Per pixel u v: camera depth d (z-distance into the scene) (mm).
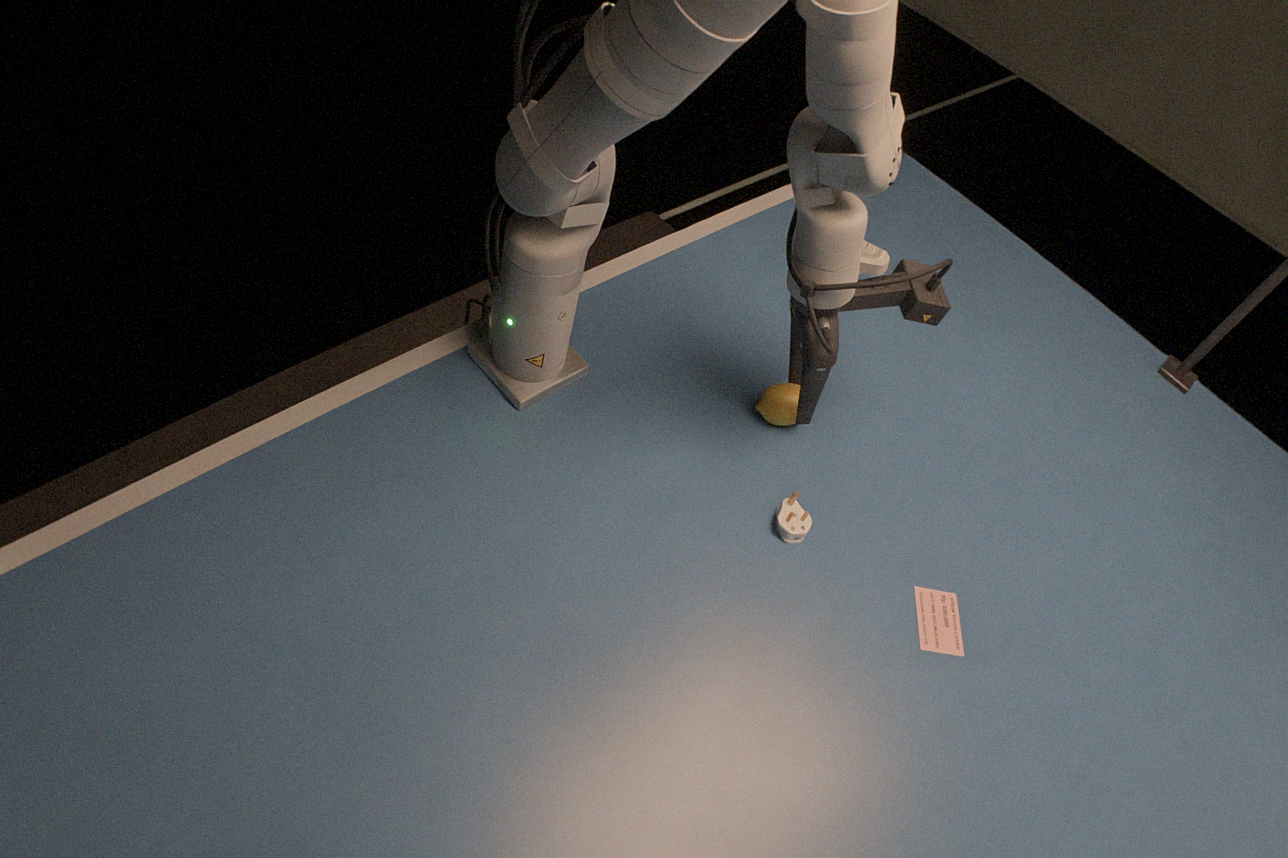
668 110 635
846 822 732
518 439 937
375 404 926
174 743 655
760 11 521
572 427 963
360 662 739
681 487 940
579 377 1009
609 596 836
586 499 904
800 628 855
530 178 730
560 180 714
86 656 682
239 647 721
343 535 816
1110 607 953
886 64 587
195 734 664
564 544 863
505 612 802
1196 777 826
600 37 598
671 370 1052
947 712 824
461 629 781
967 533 982
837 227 751
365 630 759
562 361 976
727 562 889
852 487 991
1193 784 820
